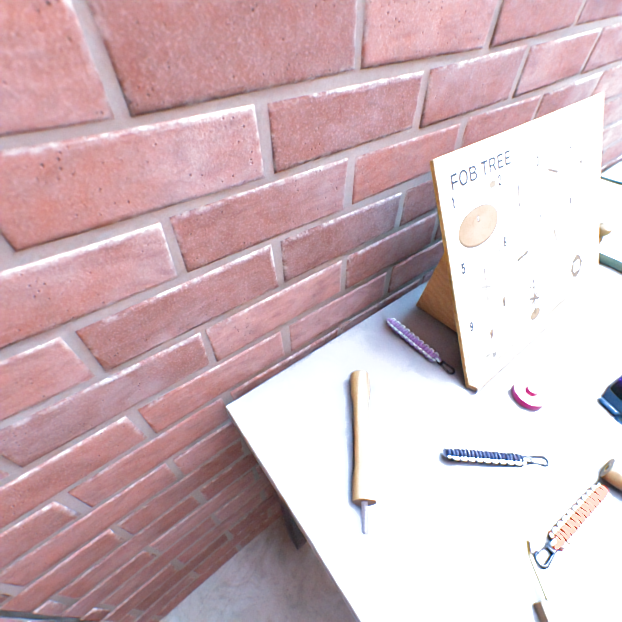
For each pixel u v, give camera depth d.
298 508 0.400
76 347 0.324
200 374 0.457
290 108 0.320
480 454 0.432
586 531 0.388
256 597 0.928
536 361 0.549
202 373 0.458
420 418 0.480
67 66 0.215
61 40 0.207
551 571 0.363
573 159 0.567
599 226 0.733
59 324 0.300
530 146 0.492
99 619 0.668
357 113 0.372
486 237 0.470
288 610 0.911
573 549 0.377
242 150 0.315
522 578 0.358
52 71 0.212
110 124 0.245
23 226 0.245
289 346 0.554
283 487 0.416
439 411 0.487
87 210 0.264
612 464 0.415
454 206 0.423
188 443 0.527
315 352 0.559
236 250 0.376
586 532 0.388
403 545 0.376
